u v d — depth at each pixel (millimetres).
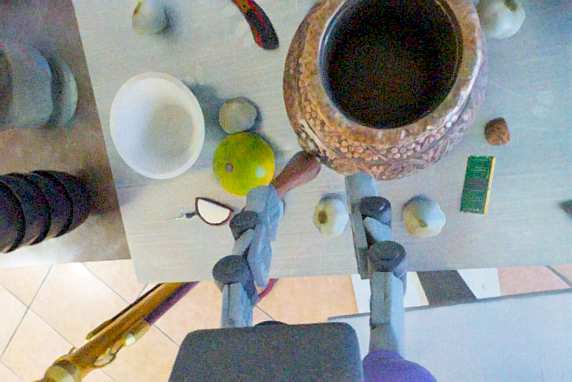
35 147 589
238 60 426
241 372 51
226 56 429
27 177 476
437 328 414
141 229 508
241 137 397
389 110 387
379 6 236
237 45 423
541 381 401
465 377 420
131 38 449
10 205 429
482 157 390
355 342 53
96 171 573
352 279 1347
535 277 1215
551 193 385
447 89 215
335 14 214
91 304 1669
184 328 1583
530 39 358
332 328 55
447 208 412
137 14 404
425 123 215
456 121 274
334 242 450
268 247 137
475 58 202
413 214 394
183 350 57
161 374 1670
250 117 408
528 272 1217
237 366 52
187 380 52
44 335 1780
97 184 578
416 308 419
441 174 405
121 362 1708
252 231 133
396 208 424
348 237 445
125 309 802
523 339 395
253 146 393
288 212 455
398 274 107
